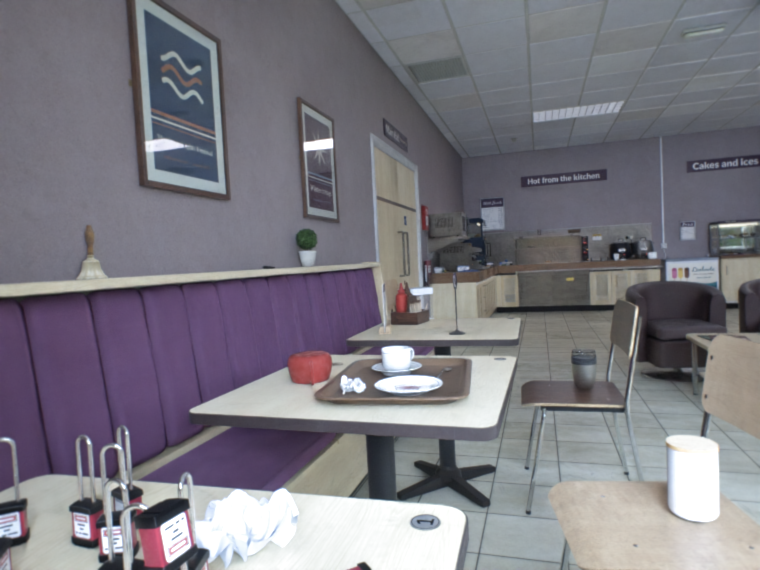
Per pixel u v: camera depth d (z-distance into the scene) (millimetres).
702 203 8851
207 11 2286
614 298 8791
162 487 762
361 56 4336
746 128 8599
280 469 1561
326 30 3612
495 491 2305
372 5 3876
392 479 1373
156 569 398
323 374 1379
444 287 6573
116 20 1781
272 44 2850
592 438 2894
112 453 1475
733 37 4827
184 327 1848
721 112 7556
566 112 7173
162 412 1701
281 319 2519
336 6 3816
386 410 1096
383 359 1416
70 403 1377
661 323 4134
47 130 1513
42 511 703
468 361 1457
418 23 4212
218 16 2365
